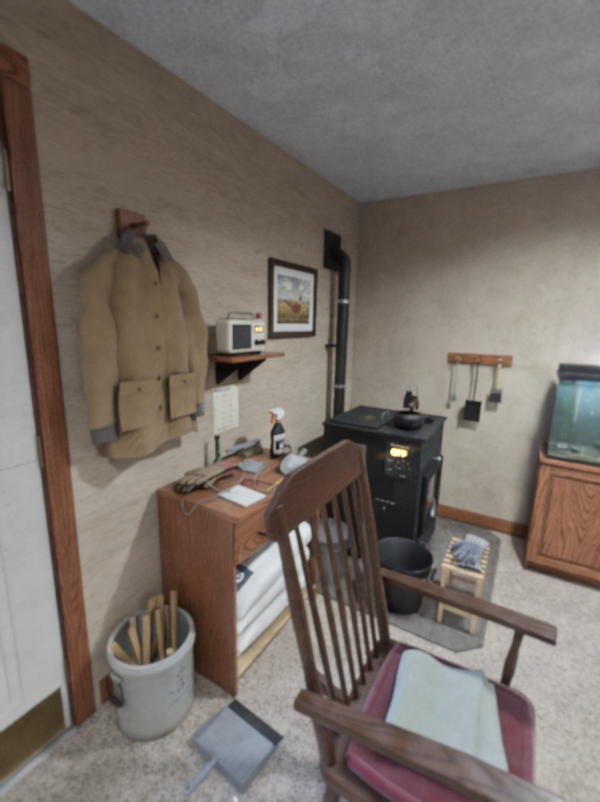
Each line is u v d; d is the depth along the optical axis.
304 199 2.260
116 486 1.426
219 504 1.438
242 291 1.892
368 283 2.977
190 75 1.426
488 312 2.582
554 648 1.779
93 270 1.153
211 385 1.788
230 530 1.376
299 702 0.837
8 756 1.218
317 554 0.962
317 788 1.228
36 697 1.272
